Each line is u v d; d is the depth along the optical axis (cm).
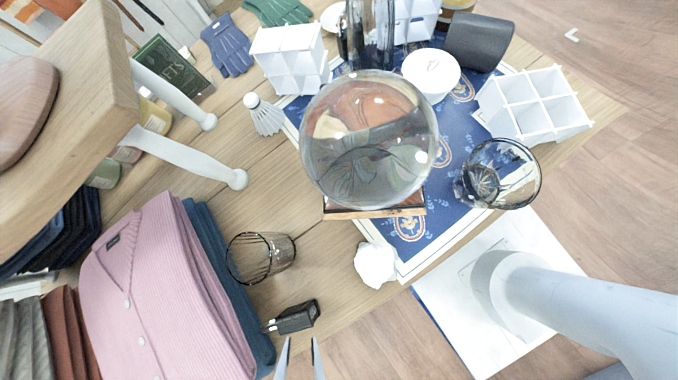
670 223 72.6
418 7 30.1
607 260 74.4
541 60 29.1
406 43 35.2
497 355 32.1
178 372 22.0
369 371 89.5
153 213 27.6
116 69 14.9
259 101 32.4
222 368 21.1
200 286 24.9
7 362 22.9
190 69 39.7
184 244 26.7
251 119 40.2
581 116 21.9
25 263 37.3
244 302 30.5
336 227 31.7
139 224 28.0
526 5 108.7
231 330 24.2
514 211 36.9
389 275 25.5
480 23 24.9
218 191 38.4
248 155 38.5
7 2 86.1
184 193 40.5
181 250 25.4
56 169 13.2
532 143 26.1
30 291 96.5
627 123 83.1
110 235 28.9
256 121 35.5
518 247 35.4
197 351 21.9
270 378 99.1
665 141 78.6
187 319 22.9
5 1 85.7
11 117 13.8
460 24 25.8
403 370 86.1
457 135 30.2
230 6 129.1
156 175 43.8
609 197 78.9
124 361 24.3
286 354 17.0
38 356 24.8
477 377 32.1
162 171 43.5
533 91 23.9
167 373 22.5
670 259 70.4
